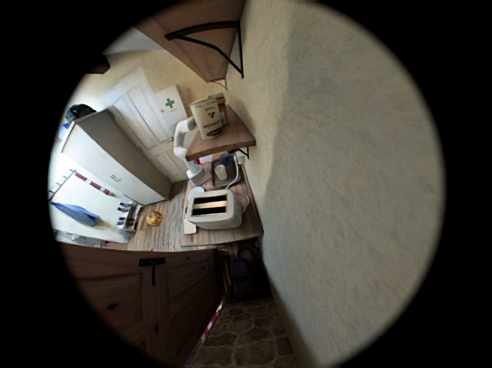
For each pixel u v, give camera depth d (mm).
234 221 383
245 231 481
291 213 122
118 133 546
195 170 629
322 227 64
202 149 204
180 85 581
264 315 429
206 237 466
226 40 85
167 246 1093
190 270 529
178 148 512
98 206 590
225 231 486
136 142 848
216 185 671
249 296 712
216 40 79
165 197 1564
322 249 63
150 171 1225
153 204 1581
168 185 1728
